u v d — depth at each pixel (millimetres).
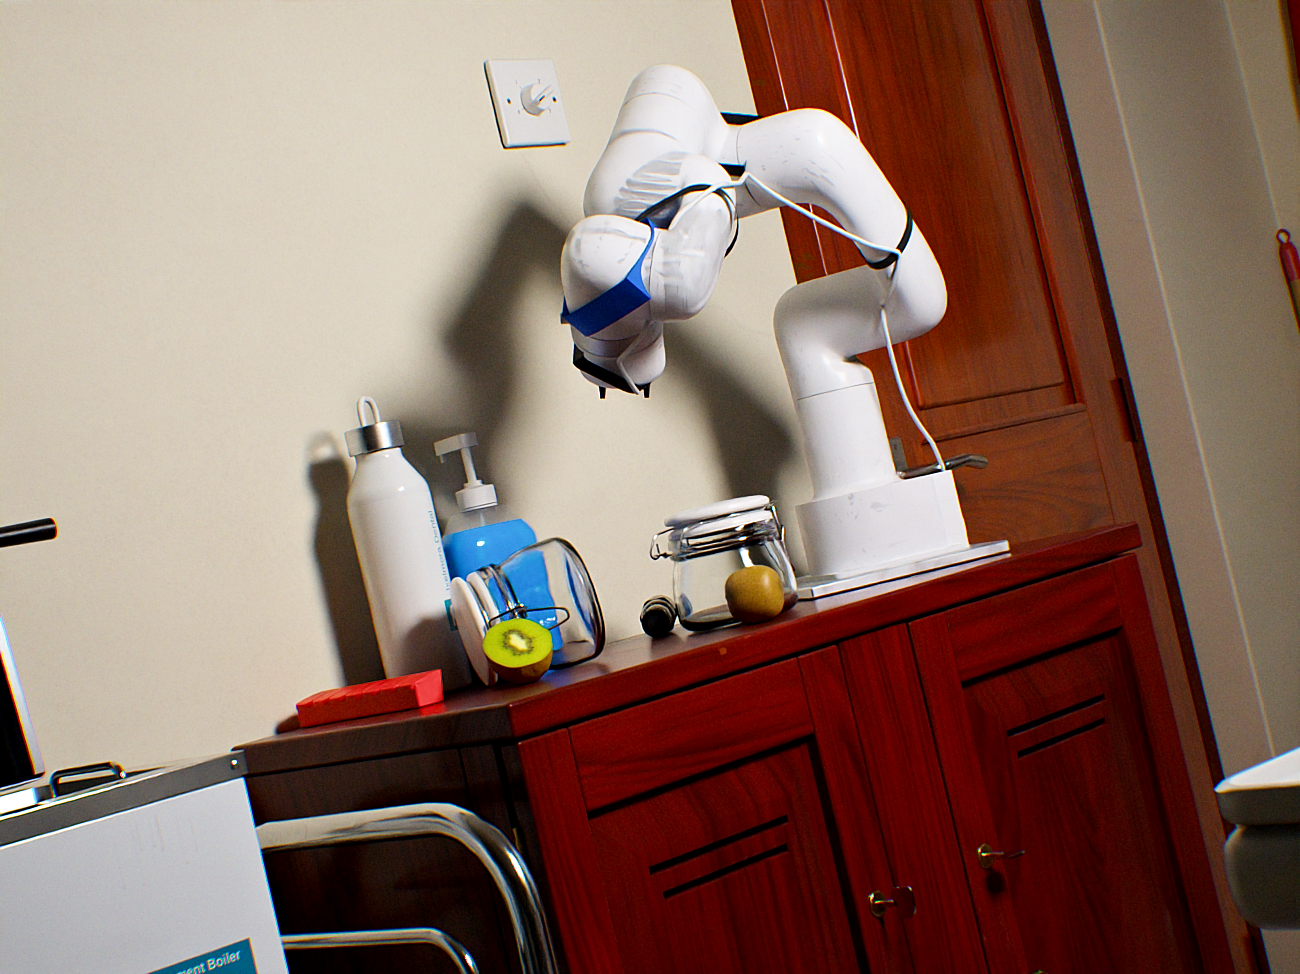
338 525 1978
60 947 1392
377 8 2112
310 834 1675
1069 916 2013
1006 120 3067
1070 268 3114
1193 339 3177
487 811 1636
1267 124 3382
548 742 1625
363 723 1747
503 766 1623
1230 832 3179
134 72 1914
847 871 1820
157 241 1900
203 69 1963
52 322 1818
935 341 2710
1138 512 3141
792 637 1812
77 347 1830
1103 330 3171
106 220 1869
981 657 1985
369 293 2047
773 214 2450
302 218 2009
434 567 1915
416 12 2145
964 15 2995
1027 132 3084
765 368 2398
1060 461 2944
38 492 1783
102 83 1890
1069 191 3171
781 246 2450
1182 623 3186
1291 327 3369
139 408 1860
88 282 1848
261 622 1906
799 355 2158
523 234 2190
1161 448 3185
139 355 1869
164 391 1880
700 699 1738
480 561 1968
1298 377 3358
